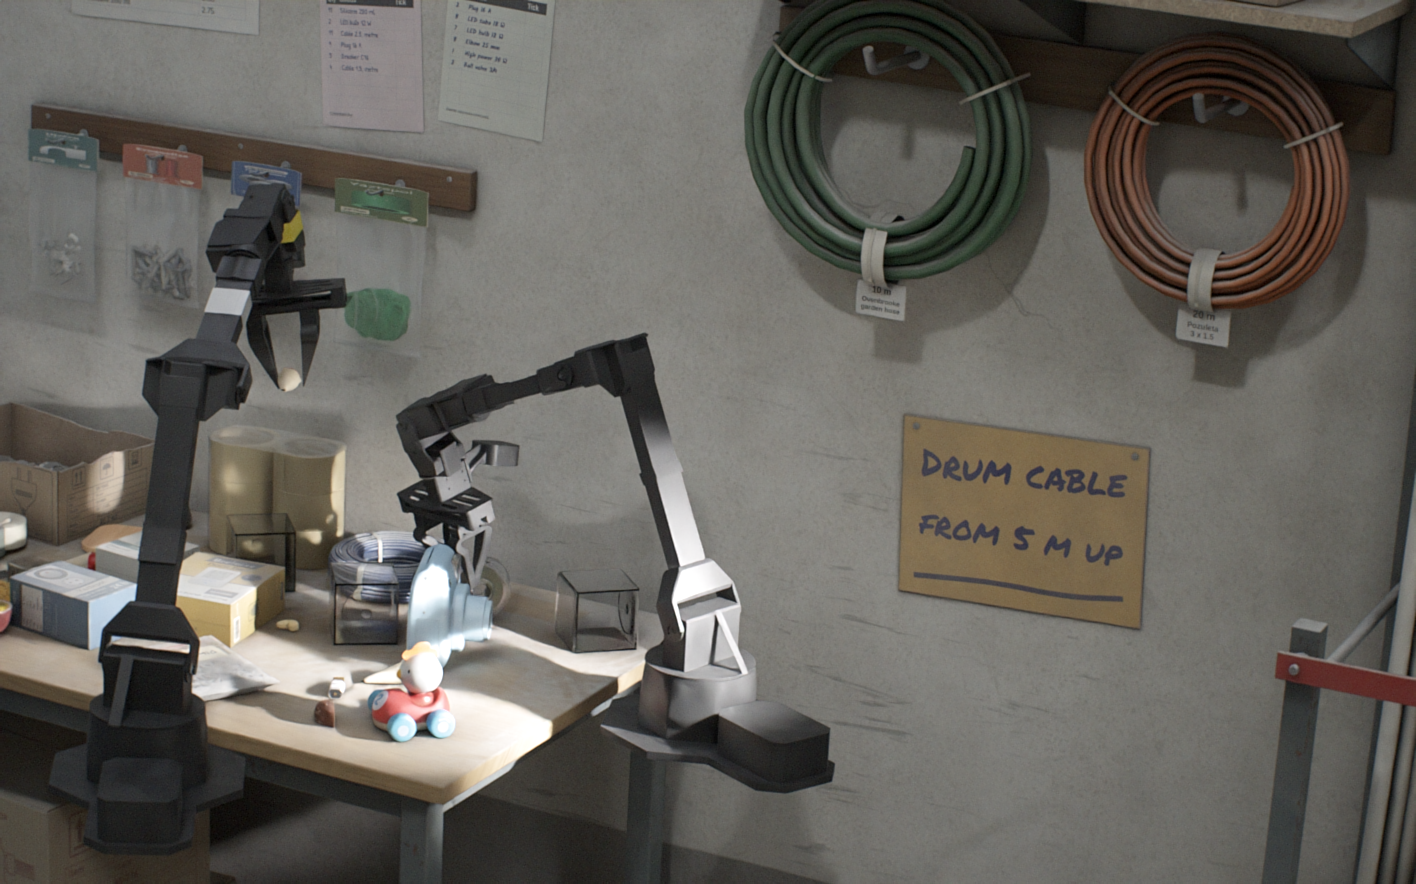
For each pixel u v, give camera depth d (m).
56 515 4.130
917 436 3.835
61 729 4.140
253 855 4.430
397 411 4.160
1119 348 3.700
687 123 3.883
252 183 4.105
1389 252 3.531
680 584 3.598
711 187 3.887
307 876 4.396
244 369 3.501
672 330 3.954
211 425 4.298
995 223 3.631
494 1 3.962
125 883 4.040
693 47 3.856
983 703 3.878
